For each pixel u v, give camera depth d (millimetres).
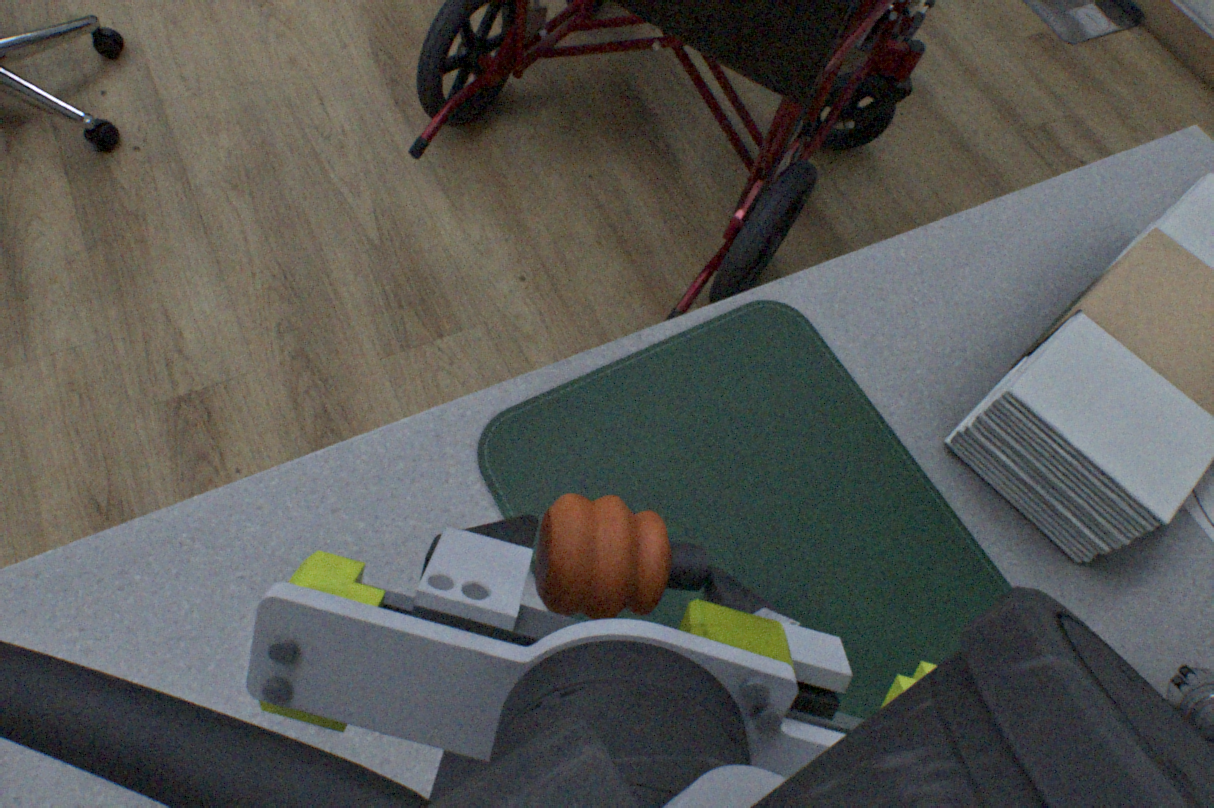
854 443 430
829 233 1717
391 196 1604
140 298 1421
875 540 405
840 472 420
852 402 442
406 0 1883
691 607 182
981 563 407
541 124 1753
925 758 75
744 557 391
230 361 1387
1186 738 85
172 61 1694
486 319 1498
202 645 342
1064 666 68
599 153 1736
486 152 1693
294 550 366
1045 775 64
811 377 446
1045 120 1993
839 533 404
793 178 1355
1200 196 471
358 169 1625
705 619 177
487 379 1439
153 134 1596
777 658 172
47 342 1358
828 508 410
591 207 1661
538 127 1748
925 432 442
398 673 172
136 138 1586
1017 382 389
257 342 1412
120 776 62
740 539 395
